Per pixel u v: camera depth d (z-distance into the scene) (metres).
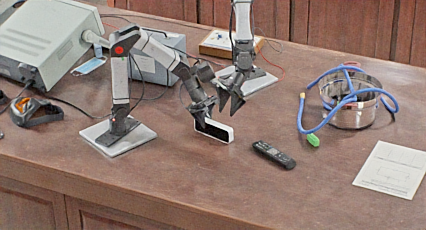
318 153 3.298
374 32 5.178
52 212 3.432
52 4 3.862
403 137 3.377
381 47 5.206
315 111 3.542
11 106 3.529
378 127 3.437
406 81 3.726
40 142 3.393
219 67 3.854
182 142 3.375
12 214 3.536
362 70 3.540
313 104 3.586
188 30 4.152
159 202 3.106
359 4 5.126
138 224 3.251
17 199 3.475
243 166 3.238
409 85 3.698
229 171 3.214
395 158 3.258
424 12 4.980
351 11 5.171
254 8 5.442
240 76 3.380
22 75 3.708
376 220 2.967
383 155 3.275
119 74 3.253
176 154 3.309
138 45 3.194
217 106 3.587
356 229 2.930
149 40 3.201
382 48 5.206
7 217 3.559
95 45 3.940
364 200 3.058
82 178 3.214
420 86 3.689
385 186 3.117
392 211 3.005
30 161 3.295
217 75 3.767
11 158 3.326
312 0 5.244
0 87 3.744
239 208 3.034
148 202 3.142
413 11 5.006
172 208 3.105
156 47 3.218
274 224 2.959
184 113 3.547
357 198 3.068
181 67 3.267
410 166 3.214
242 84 3.392
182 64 3.262
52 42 3.682
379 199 3.061
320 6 5.241
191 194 3.104
